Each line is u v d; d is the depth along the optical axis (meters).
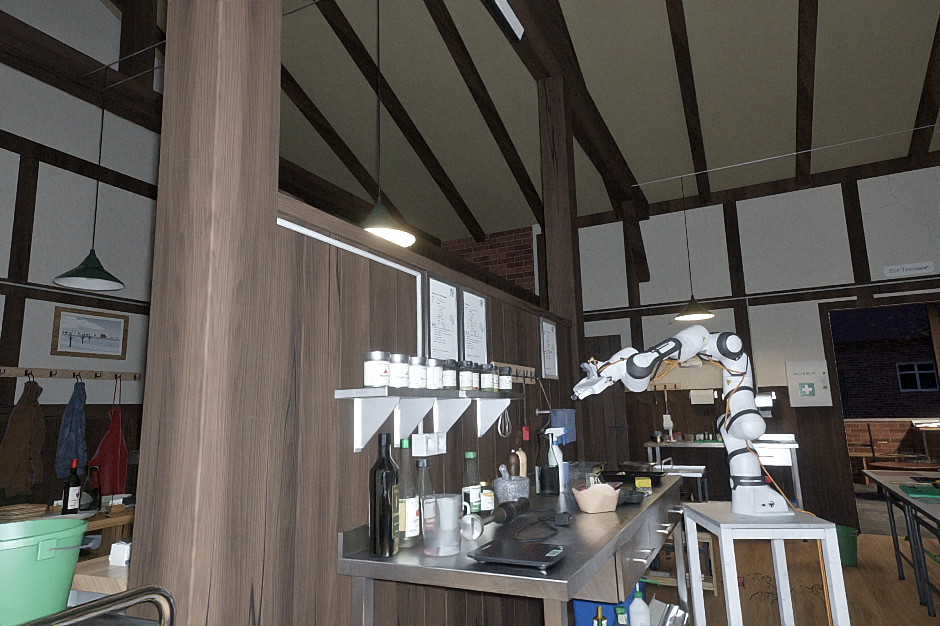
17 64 3.671
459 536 1.635
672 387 6.530
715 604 3.692
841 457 5.756
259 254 1.281
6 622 0.846
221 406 1.152
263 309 1.275
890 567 4.475
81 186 5.364
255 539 1.196
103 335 5.382
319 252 1.522
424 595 1.818
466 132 6.421
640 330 6.790
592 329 7.049
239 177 1.252
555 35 3.755
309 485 1.405
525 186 6.836
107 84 4.029
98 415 5.290
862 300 5.863
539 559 1.290
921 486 3.430
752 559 4.740
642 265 6.593
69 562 0.924
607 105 5.853
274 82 1.381
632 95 5.713
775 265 6.262
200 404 1.117
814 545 5.178
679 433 6.017
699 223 6.670
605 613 2.579
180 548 1.085
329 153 7.026
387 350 1.761
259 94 1.332
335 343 1.543
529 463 2.732
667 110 5.804
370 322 1.696
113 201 5.613
